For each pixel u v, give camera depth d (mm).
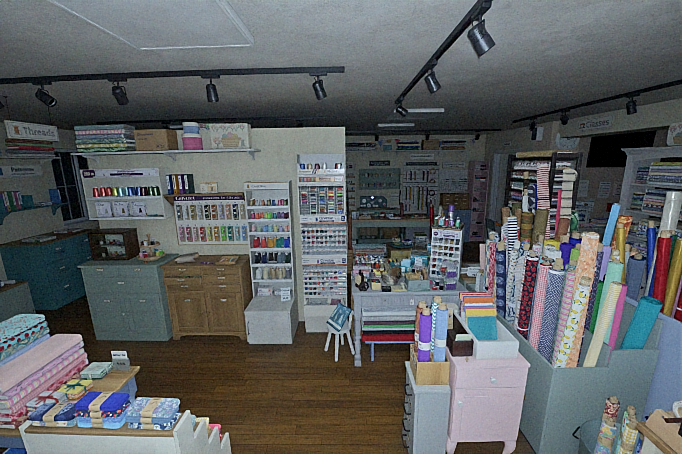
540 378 1869
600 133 4072
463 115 4191
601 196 5572
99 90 2469
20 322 1801
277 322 3138
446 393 1719
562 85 2538
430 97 3009
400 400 2451
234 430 2186
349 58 1858
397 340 2862
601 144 5279
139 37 1389
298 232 3487
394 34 1513
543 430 1843
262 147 3283
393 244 5117
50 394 1617
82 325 3659
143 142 3037
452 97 3016
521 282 2159
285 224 3459
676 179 2999
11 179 4036
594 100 3159
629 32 1469
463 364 1669
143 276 3169
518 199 3263
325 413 2333
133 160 3321
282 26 1405
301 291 3645
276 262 3423
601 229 5163
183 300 3253
